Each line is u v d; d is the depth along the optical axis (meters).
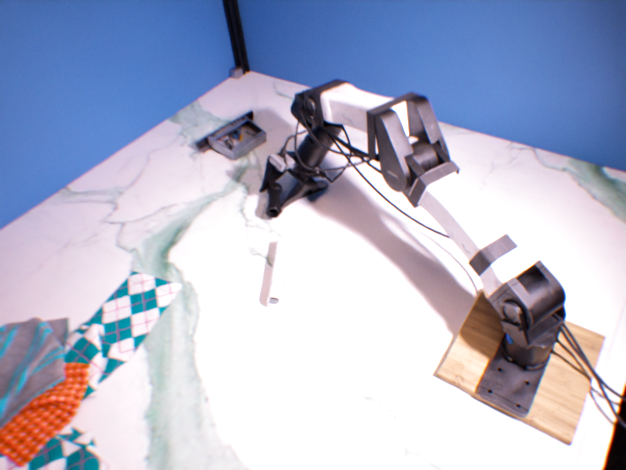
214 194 1.090
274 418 0.714
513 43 1.004
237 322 0.840
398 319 0.820
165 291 0.898
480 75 1.088
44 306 0.897
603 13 0.883
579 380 0.705
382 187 1.064
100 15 1.071
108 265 0.959
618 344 0.761
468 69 1.095
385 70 1.220
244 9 1.357
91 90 1.117
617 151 1.022
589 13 0.895
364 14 1.156
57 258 0.983
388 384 0.739
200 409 0.733
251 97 1.384
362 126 0.809
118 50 1.138
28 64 0.983
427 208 0.745
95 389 0.758
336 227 0.987
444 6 1.037
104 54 1.112
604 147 1.032
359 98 0.807
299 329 0.820
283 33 1.332
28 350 0.800
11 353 0.797
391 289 0.866
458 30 1.052
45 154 1.080
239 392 0.748
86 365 0.774
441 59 1.117
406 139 0.726
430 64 1.140
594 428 0.674
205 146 1.197
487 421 0.688
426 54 1.130
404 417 0.701
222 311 0.859
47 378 0.748
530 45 0.988
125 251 0.983
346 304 0.850
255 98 1.378
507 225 0.956
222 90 1.425
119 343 0.825
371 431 0.691
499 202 1.003
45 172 1.095
